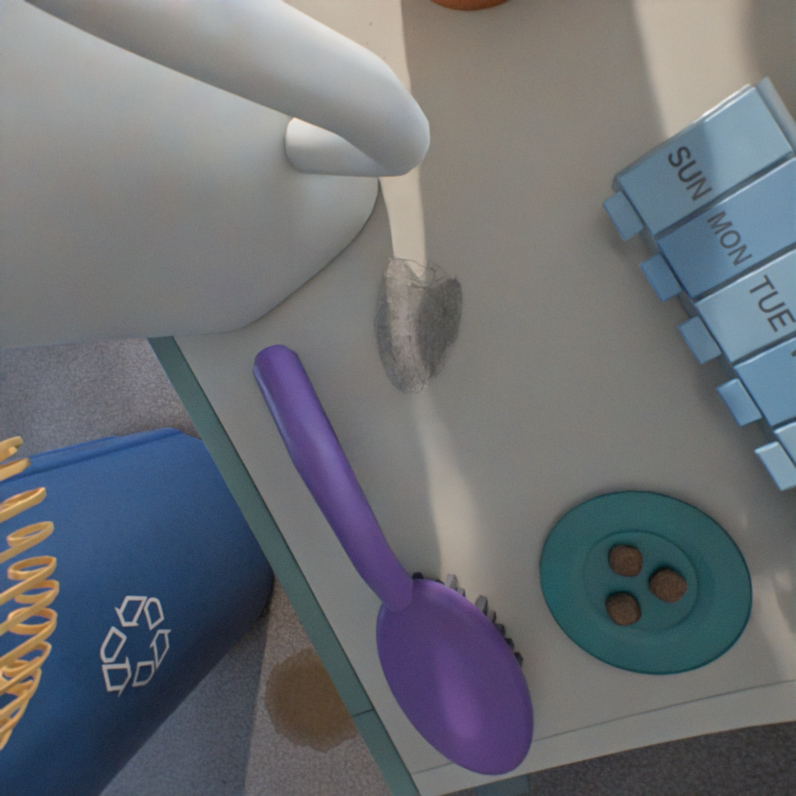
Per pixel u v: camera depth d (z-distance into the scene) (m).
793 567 0.248
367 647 0.323
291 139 0.180
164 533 1.014
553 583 0.275
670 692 0.273
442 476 0.291
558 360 0.264
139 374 1.360
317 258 0.268
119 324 0.211
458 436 0.285
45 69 0.116
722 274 0.215
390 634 0.279
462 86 0.258
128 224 0.156
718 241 0.213
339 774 1.367
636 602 0.261
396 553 0.307
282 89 0.106
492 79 0.253
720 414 0.247
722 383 0.245
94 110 0.123
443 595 0.272
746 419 0.220
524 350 0.268
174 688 0.994
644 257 0.246
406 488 0.299
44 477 0.969
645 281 0.247
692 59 0.230
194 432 1.339
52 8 0.085
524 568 0.286
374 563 0.266
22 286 0.154
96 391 1.410
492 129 0.257
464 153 0.262
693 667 0.261
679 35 0.230
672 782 1.117
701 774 1.098
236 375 0.321
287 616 1.341
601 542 0.267
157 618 0.934
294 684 1.364
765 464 0.221
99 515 0.941
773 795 1.066
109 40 0.091
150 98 0.130
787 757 1.047
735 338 0.217
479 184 0.262
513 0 0.246
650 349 0.251
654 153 0.239
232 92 0.105
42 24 0.114
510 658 0.267
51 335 0.191
